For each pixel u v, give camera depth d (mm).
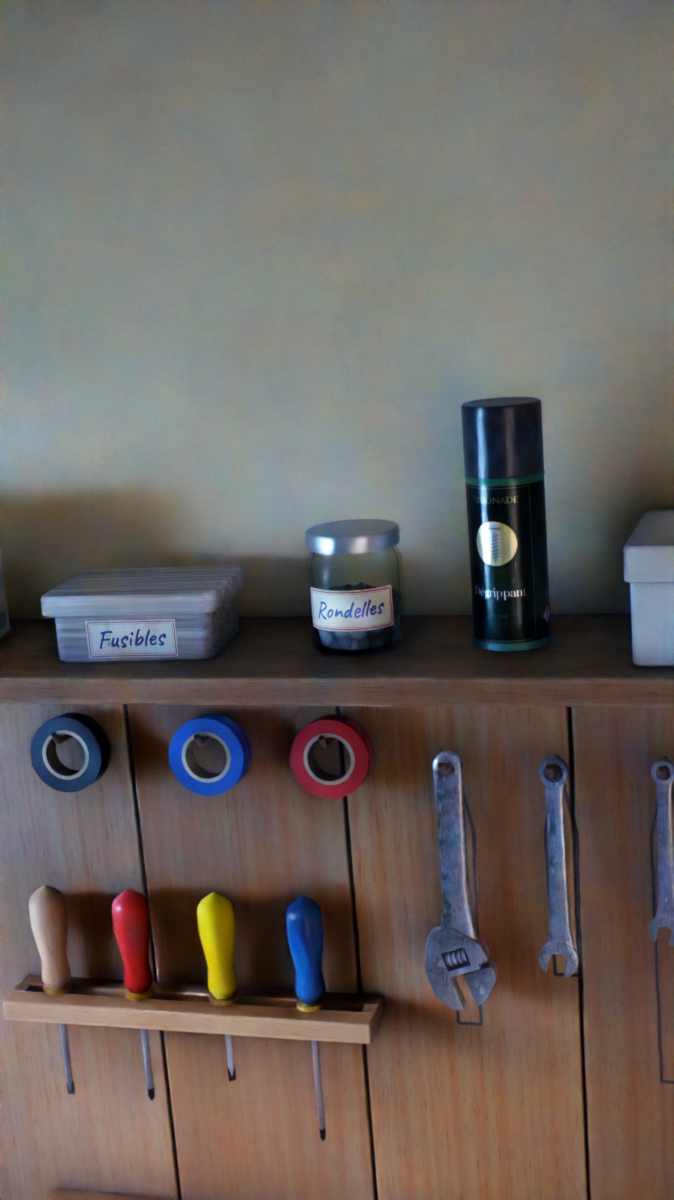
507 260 1084
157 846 1257
